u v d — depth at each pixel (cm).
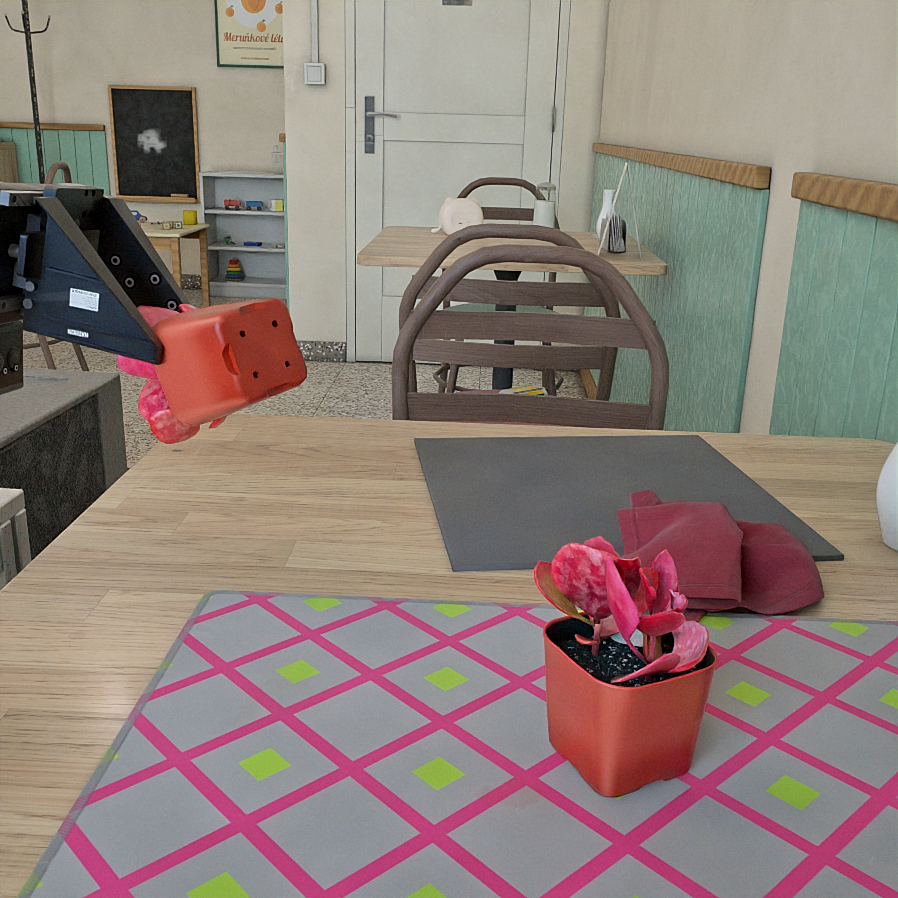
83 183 591.3
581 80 393.2
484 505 72.4
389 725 45.7
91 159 586.9
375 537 67.2
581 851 38.1
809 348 128.7
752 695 49.0
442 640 53.4
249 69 567.9
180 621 55.3
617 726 39.4
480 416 139.4
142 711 46.3
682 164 210.8
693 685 40.1
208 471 79.0
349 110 401.1
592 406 136.9
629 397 282.0
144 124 578.9
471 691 48.6
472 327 137.5
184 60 568.1
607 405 136.3
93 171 588.8
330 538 66.9
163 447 84.4
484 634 54.1
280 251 574.0
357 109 400.8
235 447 84.9
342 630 54.1
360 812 39.9
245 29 560.4
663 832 39.2
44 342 335.1
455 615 56.1
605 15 385.4
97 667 50.4
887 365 104.1
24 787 41.3
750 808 40.8
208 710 46.5
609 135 365.3
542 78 393.8
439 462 81.3
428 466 80.3
